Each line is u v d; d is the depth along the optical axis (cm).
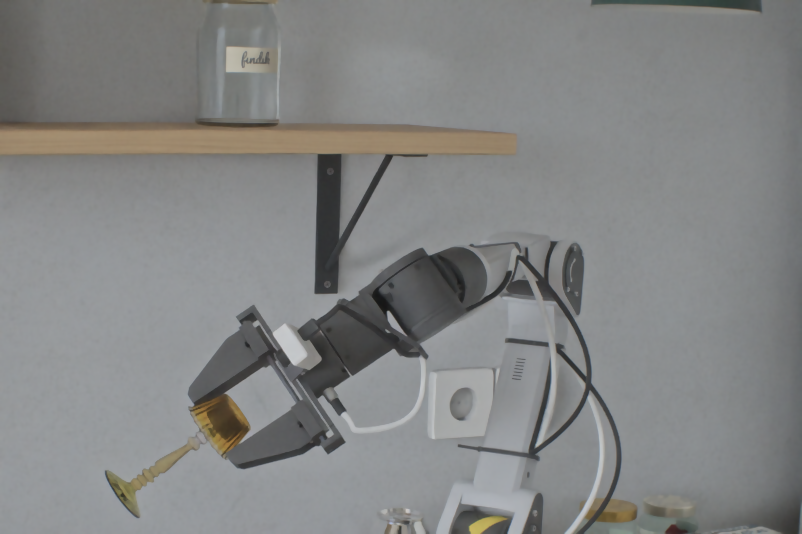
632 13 208.5
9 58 175.6
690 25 212.7
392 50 194.8
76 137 157.1
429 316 157.1
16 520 183.8
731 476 226.9
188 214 187.1
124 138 159.1
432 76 197.6
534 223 206.8
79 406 185.0
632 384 217.1
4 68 175.5
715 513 226.7
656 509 210.8
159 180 185.0
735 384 224.7
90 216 182.2
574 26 205.1
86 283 183.2
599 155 209.5
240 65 170.7
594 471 216.6
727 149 218.2
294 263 193.6
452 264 162.1
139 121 182.9
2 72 175.5
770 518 231.3
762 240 223.0
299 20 189.2
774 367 227.3
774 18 218.5
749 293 223.4
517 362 182.0
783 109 221.3
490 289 168.2
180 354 189.3
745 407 226.1
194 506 192.9
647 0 163.7
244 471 194.9
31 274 180.3
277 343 159.8
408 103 196.8
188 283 188.4
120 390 186.8
